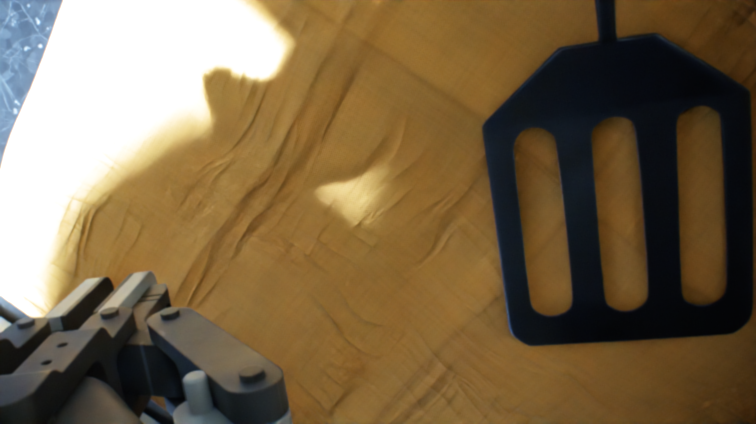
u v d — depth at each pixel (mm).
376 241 277
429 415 298
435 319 281
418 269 276
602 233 250
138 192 302
